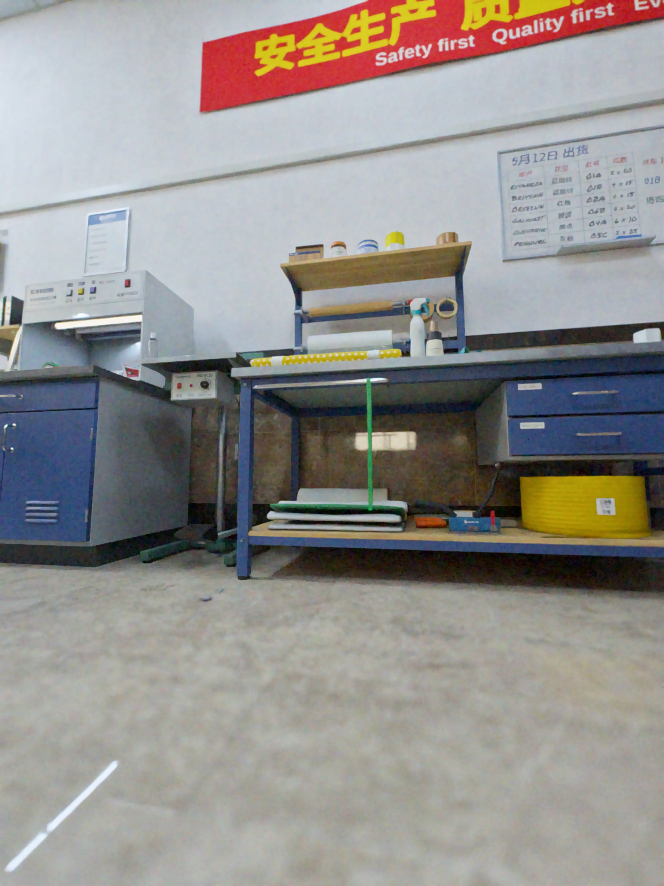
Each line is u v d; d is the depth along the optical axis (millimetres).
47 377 1557
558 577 1328
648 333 1221
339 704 586
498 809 399
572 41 2036
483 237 2018
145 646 791
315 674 676
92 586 1236
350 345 1856
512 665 706
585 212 1924
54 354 2098
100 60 2677
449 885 325
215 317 2282
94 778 442
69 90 2704
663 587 1202
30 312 1932
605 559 1617
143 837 369
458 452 1909
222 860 347
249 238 2294
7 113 2800
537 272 1946
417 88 2183
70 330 2120
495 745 495
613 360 1160
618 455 1161
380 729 527
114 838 368
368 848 358
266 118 2360
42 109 2736
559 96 2019
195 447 2195
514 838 367
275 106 2356
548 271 1936
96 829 378
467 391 1617
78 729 529
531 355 1172
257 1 2467
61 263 2554
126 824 383
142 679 661
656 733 517
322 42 2324
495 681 650
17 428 1563
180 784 433
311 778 441
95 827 380
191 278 2343
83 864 344
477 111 2098
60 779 441
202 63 2485
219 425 1855
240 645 794
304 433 2076
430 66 2182
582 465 1794
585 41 2023
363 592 1161
